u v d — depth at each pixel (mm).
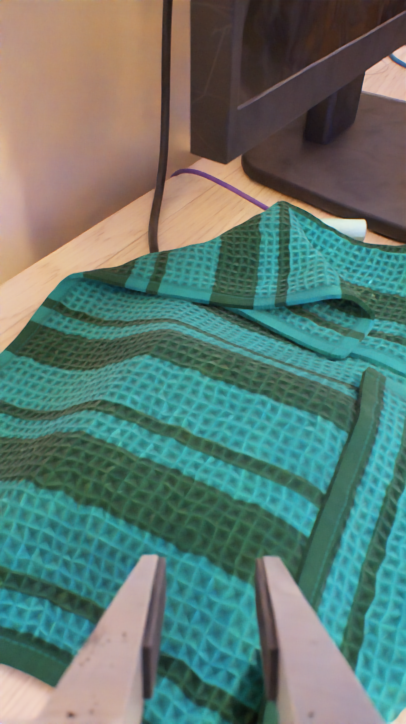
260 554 175
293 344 287
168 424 212
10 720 80
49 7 366
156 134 515
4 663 180
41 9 362
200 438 208
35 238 444
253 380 228
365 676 169
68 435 209
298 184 394
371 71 606
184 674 163
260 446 205
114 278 305
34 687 179
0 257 422
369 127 466
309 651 99
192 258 319
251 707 165
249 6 183
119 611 111
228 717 162
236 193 390
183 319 280
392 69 612
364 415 220
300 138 449
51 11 369
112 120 459
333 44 249
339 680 92
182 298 303
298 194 396
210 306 307
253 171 414
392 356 272
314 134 439
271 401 220
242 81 199
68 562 187
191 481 194
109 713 85
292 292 300
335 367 267
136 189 525
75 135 433
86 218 484
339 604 178
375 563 191
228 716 162
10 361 279
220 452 203
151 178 537
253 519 183
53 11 370
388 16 289
